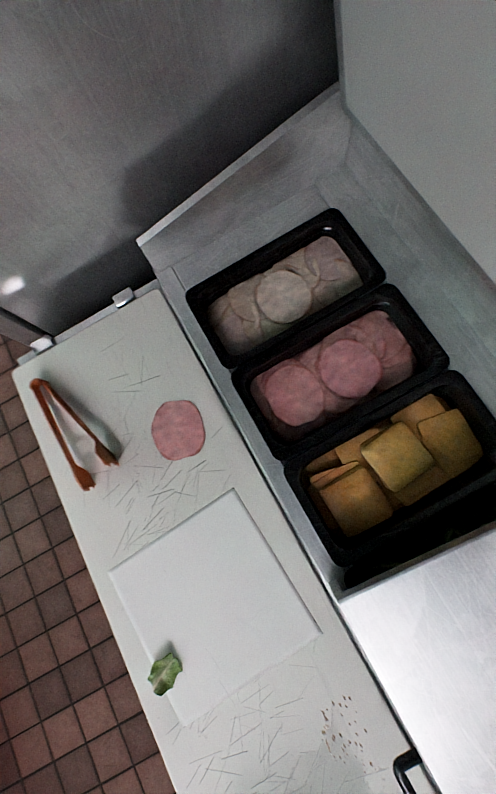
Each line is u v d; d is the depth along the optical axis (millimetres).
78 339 597
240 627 479
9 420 1599
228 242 583
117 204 516
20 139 384
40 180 432
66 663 1367
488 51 227
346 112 462
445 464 507
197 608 491
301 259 601
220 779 448
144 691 479
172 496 526
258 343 578
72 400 577
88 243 551
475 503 459
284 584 483
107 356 585
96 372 581
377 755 433
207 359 547
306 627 470
